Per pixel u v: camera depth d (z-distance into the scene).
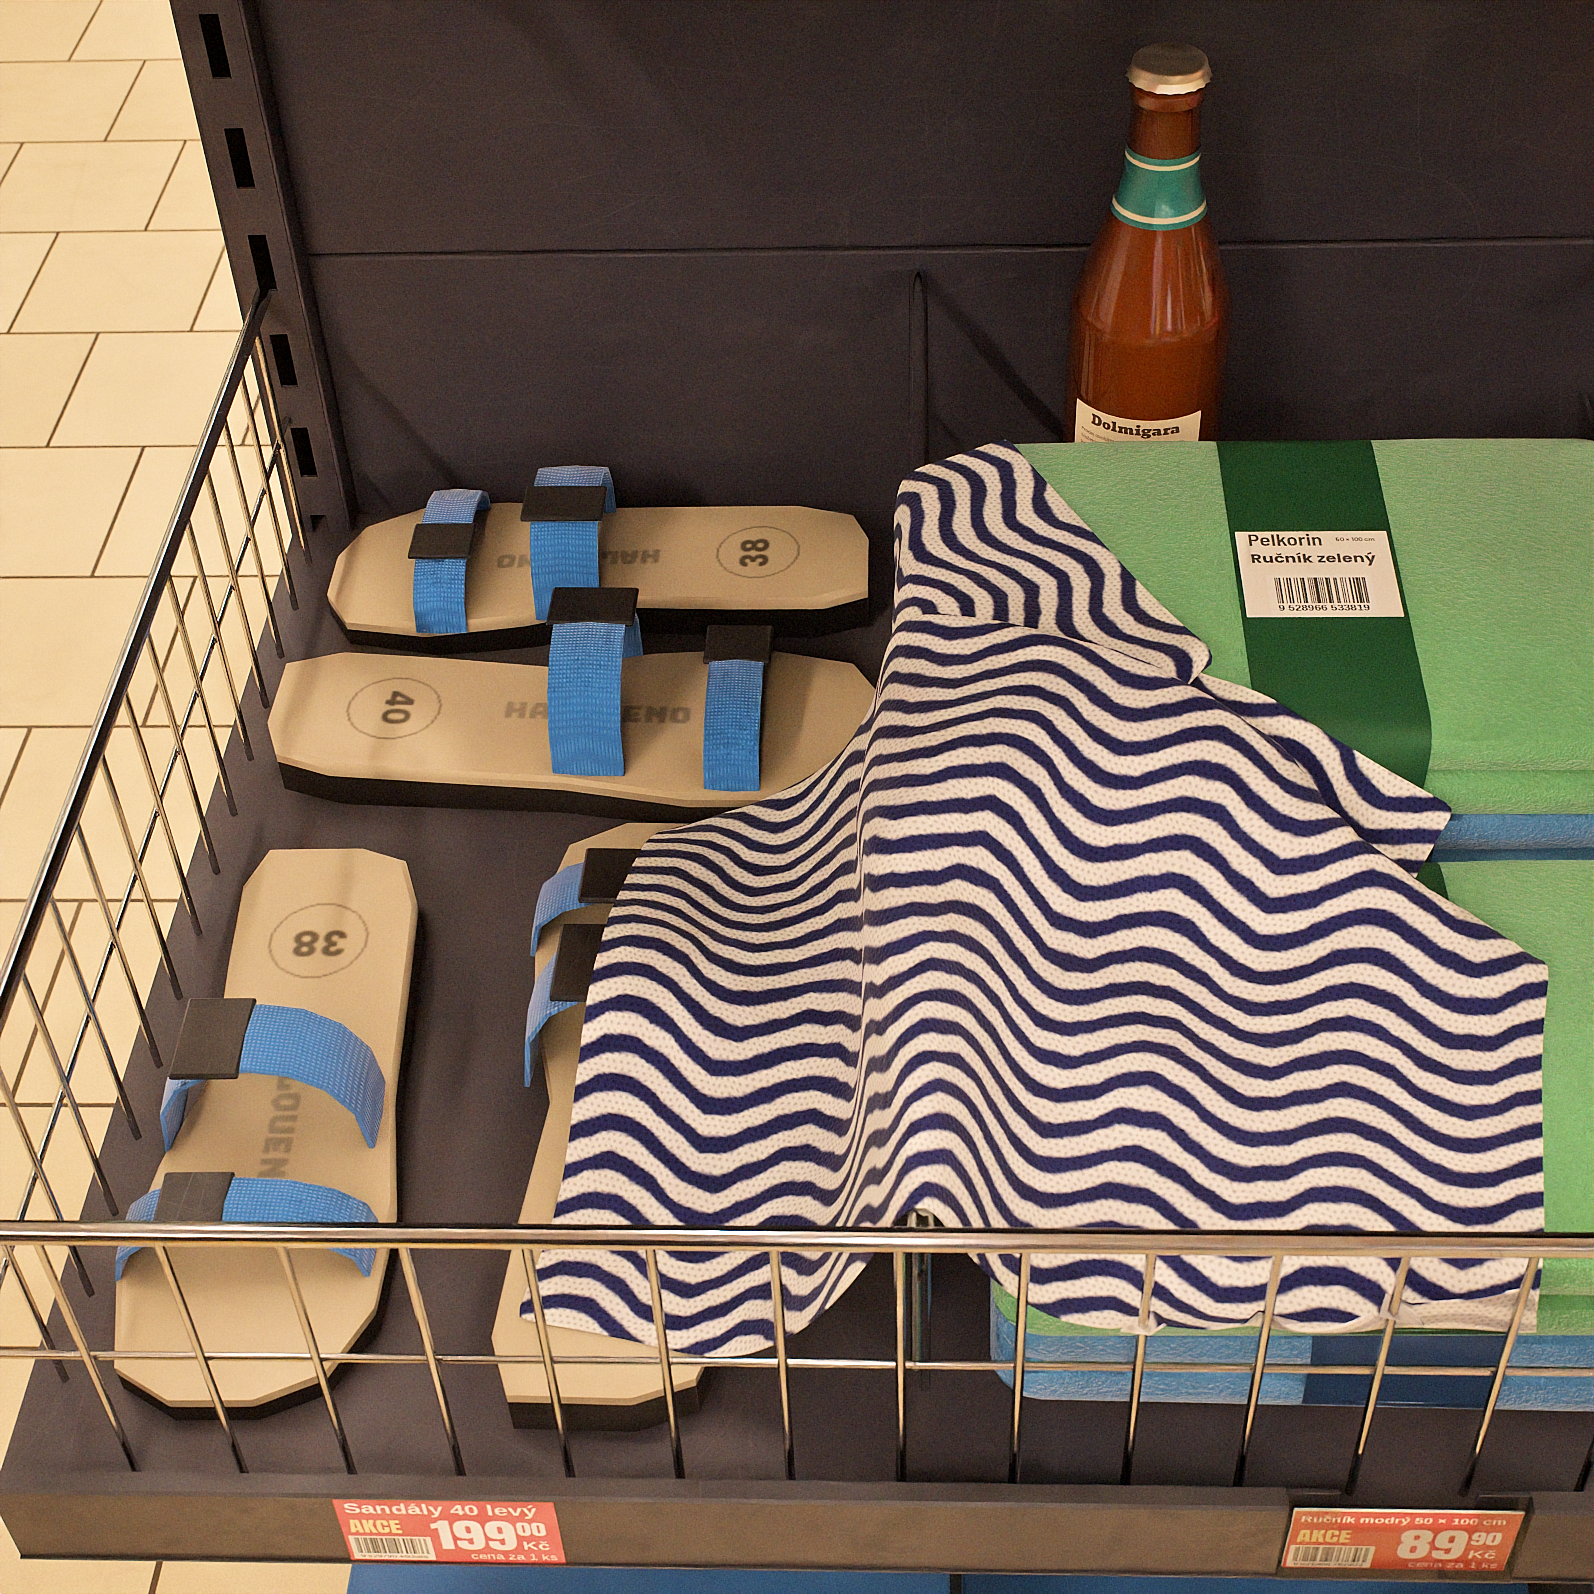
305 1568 1.543
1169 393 0.965
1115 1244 0.656
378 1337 0.798
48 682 2.205
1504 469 0.906
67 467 2.455
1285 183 1.000
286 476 1.076
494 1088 0.875
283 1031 0.816
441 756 0.975
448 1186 0.843
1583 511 0.887
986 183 1.005
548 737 0.984
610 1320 0.770
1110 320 0.951
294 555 1.115
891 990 0.732
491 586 1.061
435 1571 1.180
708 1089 0.811
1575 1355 0.734
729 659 0.975
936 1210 0.665
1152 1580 1.264
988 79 0.972
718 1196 0.798
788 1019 0.825
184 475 2.437
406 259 1.041
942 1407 0.771
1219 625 0.851
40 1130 1.817
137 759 2.122
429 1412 0.777
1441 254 1.020
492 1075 0.880
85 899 1.996
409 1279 0.679
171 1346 0.778
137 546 2.352
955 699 0.808
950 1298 0.801
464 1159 0.852
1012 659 0.823
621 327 1.061
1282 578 0.866
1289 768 0.793
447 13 0.961
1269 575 0.868
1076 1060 0.749
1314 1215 0.713
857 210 1.016
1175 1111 0.737
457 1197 0.840
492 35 0.967
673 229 1.025
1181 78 0.891
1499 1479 0.745
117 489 2.424
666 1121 0.809
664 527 1.084
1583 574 0.863
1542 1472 0.746
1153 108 0.901
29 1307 0.759
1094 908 0.784
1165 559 0.877
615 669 0.952
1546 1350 0.734
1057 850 0.785
